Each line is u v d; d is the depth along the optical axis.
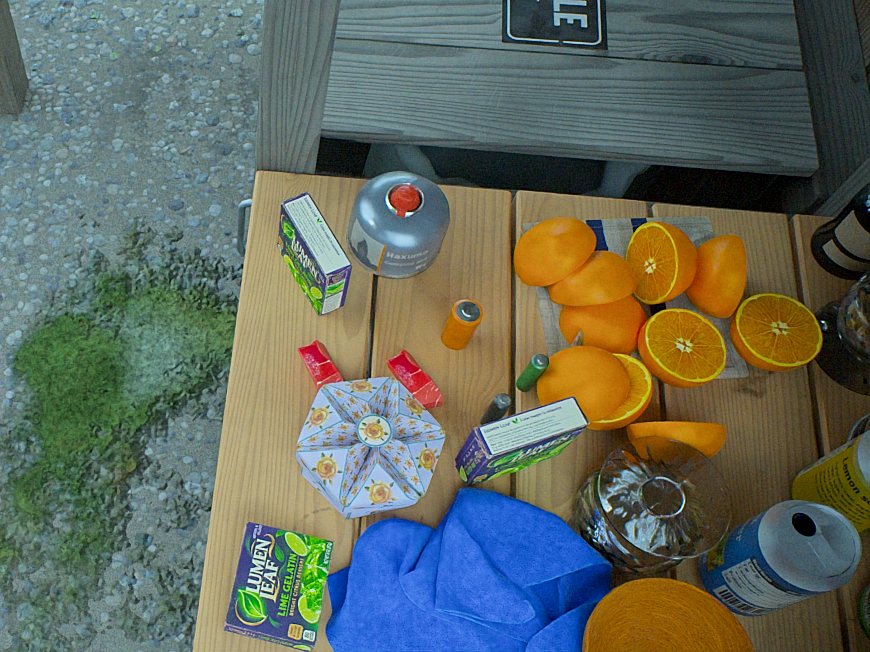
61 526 1.698
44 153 2.030
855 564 0.650
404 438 0.774
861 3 1.041
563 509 0.794
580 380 0.780
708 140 0.964
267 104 0.867
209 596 0.781
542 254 0.833
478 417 0.830
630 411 0.777
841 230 0.835
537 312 0.868
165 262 1.905
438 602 0.741
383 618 0.761
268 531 0.772
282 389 0.852
